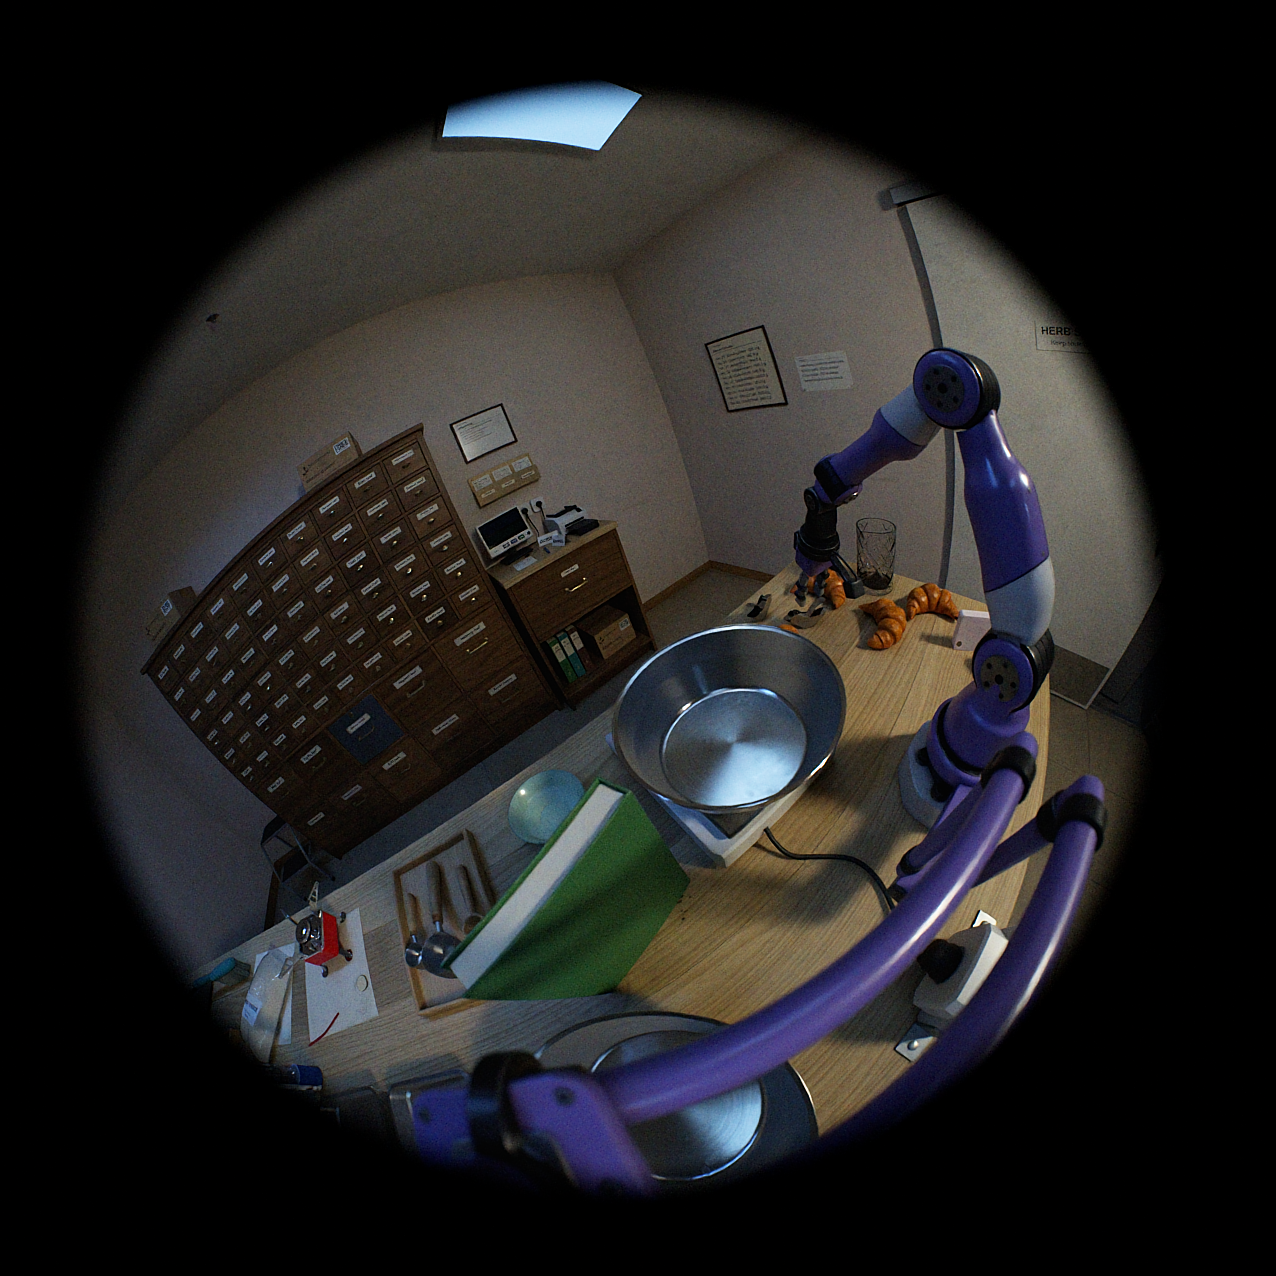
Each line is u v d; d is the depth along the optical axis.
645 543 2.367
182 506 0.591
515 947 0.124
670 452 2.217
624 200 0.619
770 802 0.250
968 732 0.181
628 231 0.899
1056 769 0.446
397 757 1.495
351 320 0.778
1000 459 0.097
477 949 0.123
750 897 0.276
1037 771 0.166
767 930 0.236
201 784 0.890
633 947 0.236
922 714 0.342
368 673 1.306
